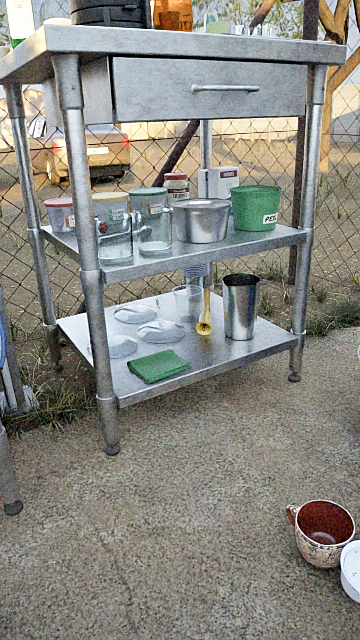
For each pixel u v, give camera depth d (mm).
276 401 1234
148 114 796
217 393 1281
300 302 1212
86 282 872
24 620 696
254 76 878
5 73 951
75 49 692
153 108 797
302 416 1167
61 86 730
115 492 948
